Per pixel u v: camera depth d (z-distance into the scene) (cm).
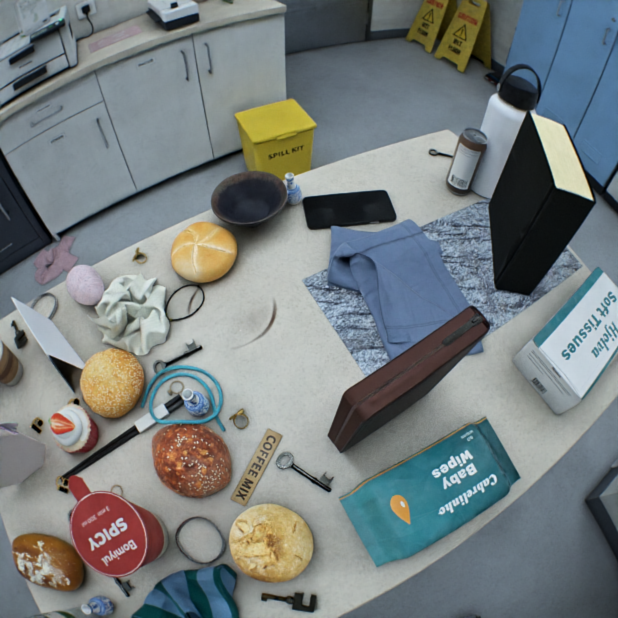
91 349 54.6
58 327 56.2
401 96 213.9
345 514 45.0
